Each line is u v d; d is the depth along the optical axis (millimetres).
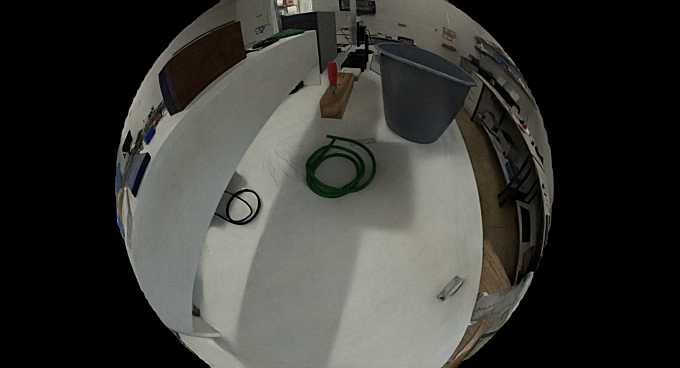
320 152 505
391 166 469
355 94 676
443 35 1571
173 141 159
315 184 437
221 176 292
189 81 163
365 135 535
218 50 189
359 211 406
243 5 1250
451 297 271
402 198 417
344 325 271
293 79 481
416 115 401
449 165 465
